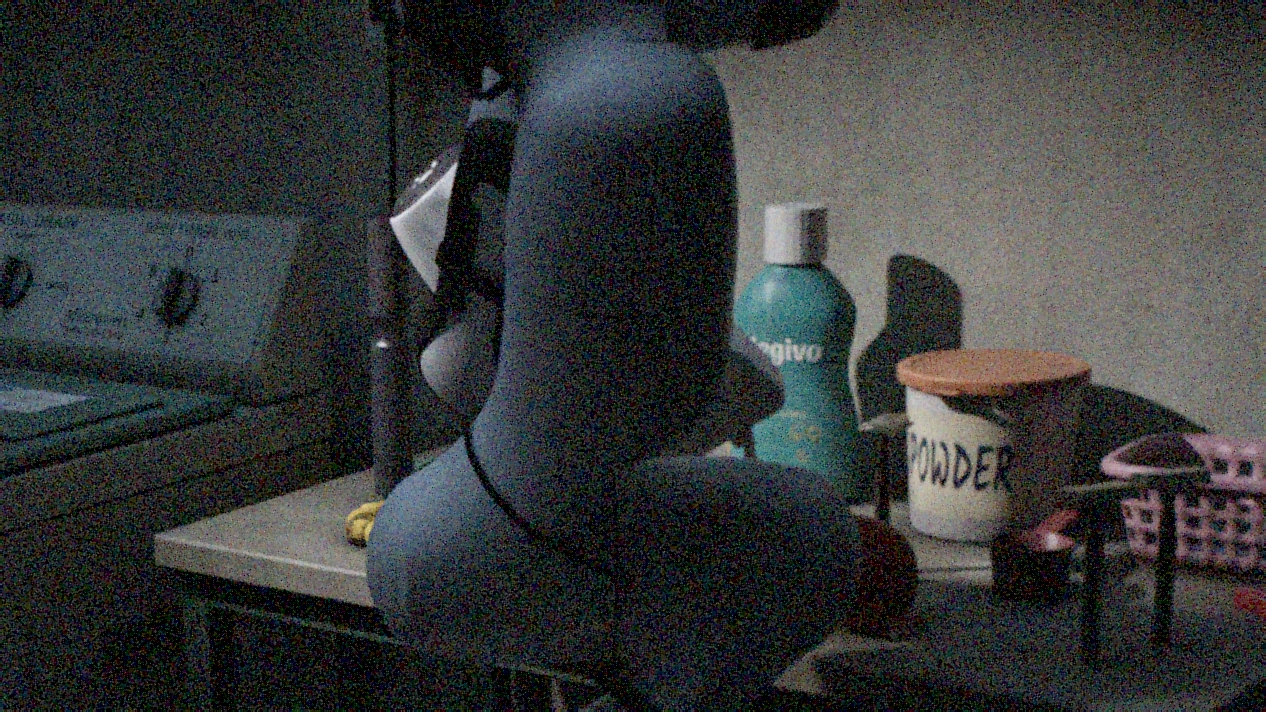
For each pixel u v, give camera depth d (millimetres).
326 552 1869
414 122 2249
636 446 1175
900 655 1535
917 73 1889
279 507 2021
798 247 1880
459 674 2351
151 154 2500
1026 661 1508
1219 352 1769
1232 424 1773
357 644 2303
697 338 1145
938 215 1901
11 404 2191
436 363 1493
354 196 2319
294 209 2377
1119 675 1471
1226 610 1584
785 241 1883
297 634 2298
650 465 1267
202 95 2432
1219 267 1756
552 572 1234
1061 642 1540
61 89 2575
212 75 2417
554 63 1118
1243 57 1714
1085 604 1489
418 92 2239
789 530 1229
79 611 2086
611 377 1152
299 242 2229
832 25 1932
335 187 2334
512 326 1183
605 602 1241
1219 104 1732
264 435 2221
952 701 1481
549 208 1118
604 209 1101
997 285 1879
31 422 2107
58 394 2224
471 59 1133
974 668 1501
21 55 2608
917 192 1910
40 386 2271
